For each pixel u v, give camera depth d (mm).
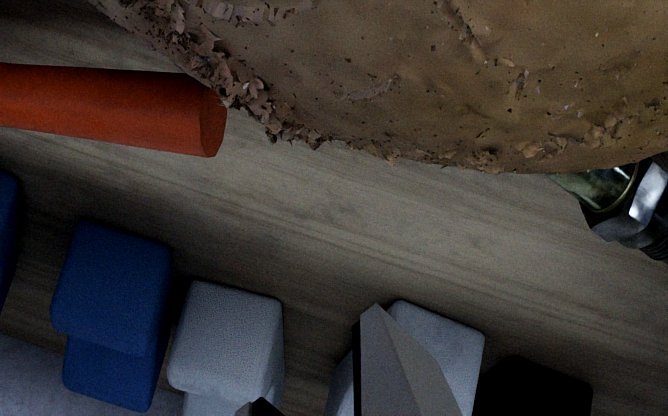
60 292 567
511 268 526
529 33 250
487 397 605
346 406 610
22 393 743
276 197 525
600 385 600
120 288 571
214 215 552
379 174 490
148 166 530
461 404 562
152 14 279
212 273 601
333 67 272
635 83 266
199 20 279
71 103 376
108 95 373
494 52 255
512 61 258
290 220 538
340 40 261
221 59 288
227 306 600
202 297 602
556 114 277
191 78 370
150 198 553
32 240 622
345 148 481
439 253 531
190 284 606
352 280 571
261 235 556
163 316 612
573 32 248
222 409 646
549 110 276
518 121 279
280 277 587
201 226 564
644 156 312
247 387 583
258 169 510
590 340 564
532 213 486
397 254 540
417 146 303
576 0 241
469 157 305
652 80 266
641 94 272
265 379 589
